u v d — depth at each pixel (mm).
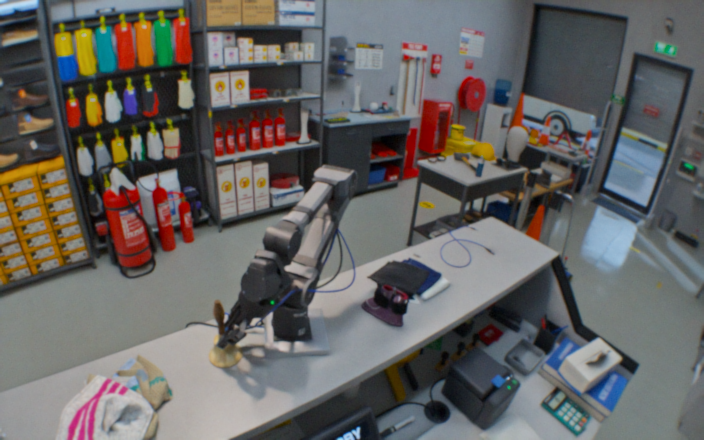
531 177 2538
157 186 2921
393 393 1130
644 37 3599
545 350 1251
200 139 3402
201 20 2679
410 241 3416
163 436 670
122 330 2419
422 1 3989
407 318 980
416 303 1029
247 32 3196
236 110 3545
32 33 2104
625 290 2869
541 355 1236
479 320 1434
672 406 1762
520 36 5250
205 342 893
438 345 1320
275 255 692
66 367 2100
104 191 2775
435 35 4357
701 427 1458
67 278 2903
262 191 3651
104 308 2602
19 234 2552
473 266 1195
